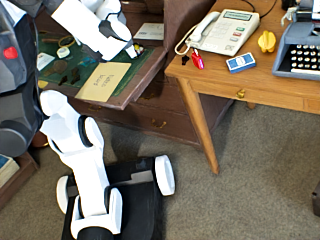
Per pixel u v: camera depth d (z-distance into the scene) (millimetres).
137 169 2081
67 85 1817
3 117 1337
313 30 1500
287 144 2183
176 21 1813
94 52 1321
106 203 1836
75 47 2013
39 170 2598
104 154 2526
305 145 2147
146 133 2455
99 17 1445
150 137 2509
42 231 2268
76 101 2635
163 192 2085
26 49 1337
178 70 1684
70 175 2138
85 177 1845
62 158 1847
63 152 1795
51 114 1474
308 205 1922
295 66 1467
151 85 2068
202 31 1760
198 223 2019
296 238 1835
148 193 2014
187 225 2029
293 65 1450
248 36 1676
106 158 2498
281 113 2338
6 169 2466
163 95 2078
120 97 1655
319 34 1476
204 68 1644
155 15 1998
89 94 1726
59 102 1537
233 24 1707
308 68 1445
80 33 1275
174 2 1773
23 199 2470
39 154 2700
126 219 1950
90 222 1784
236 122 2389
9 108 1338
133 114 2380
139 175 2065
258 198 2017
